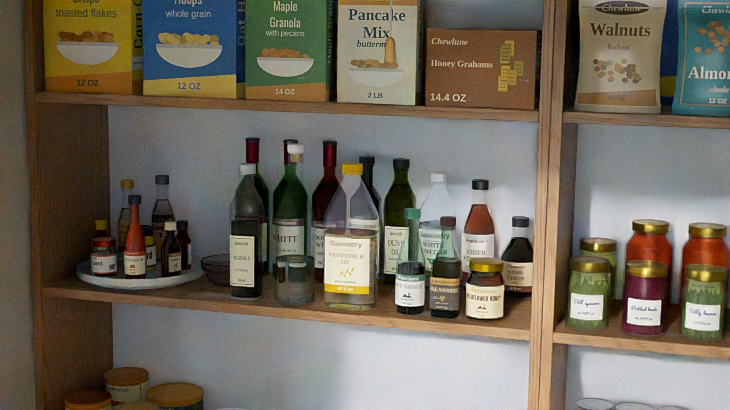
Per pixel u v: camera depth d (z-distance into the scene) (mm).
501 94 2032
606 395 2350
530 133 2314
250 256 2222
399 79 2088
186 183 2544
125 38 2218
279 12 2125
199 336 2591
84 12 2235
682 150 2237
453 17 2323
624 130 2262
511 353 2393
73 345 2481
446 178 2326
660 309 2020
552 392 2109
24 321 2345
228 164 2509
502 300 2117
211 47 2177
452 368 2434
